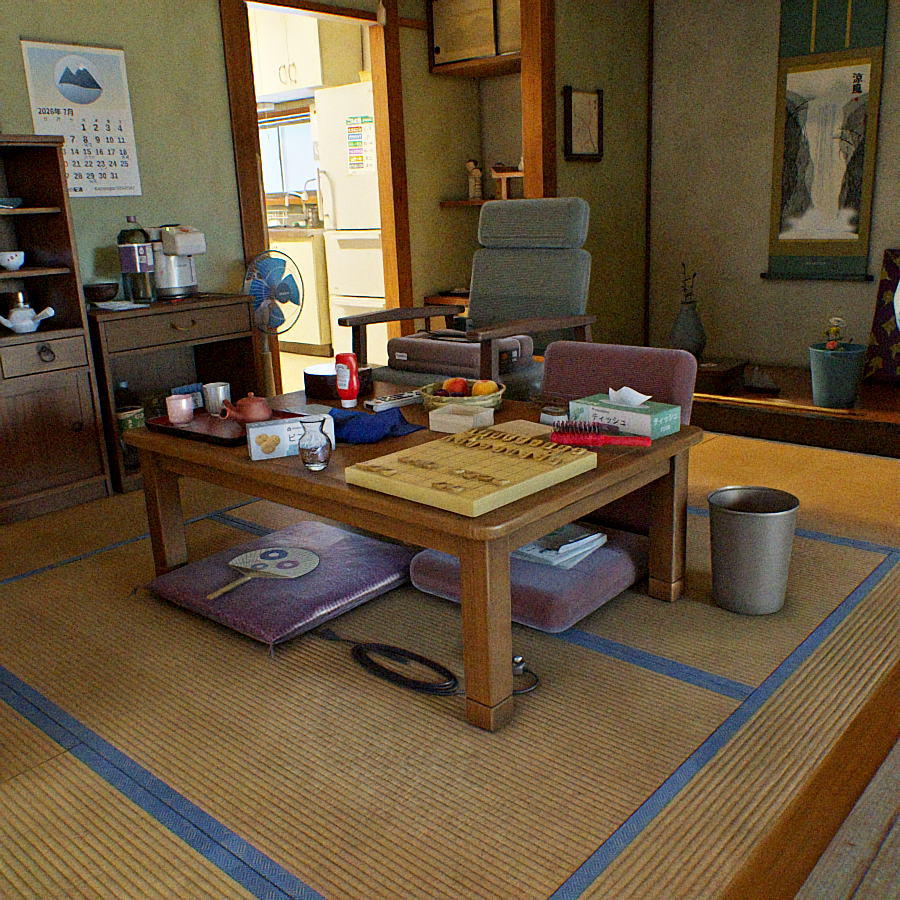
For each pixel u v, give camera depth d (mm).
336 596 2249
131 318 3277
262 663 2058
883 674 1898
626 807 1521
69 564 2696
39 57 3352
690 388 2447
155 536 2486
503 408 2494
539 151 4127
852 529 2706
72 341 3145
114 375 3737
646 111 4769
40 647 2180
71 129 3481
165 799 1592
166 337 3395
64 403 3177
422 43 4819
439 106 4985
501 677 1743
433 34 4814
